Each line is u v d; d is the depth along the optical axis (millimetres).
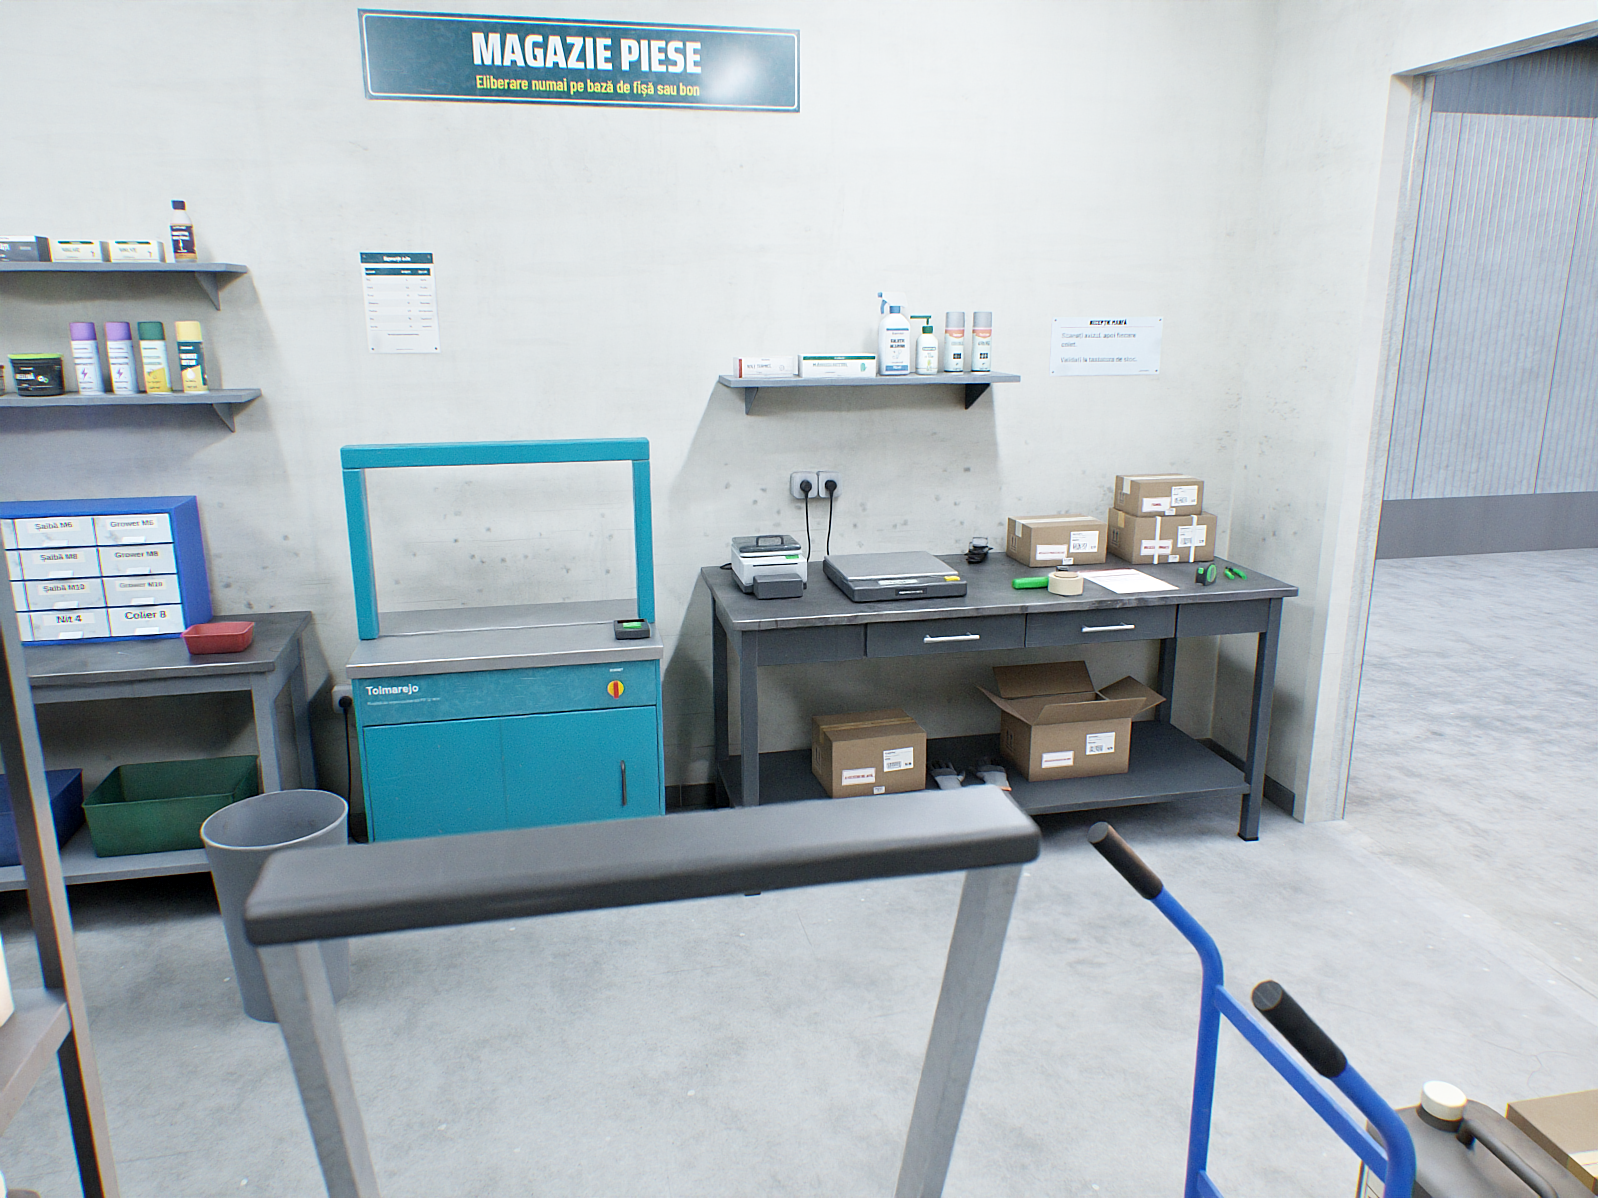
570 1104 2584
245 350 3443
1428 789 4235
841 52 3599
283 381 3486
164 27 3202
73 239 3279
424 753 3214
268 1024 2871
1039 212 3857
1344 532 3714
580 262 3585
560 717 3273
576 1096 2610
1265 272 4005
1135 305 4009
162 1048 2779
